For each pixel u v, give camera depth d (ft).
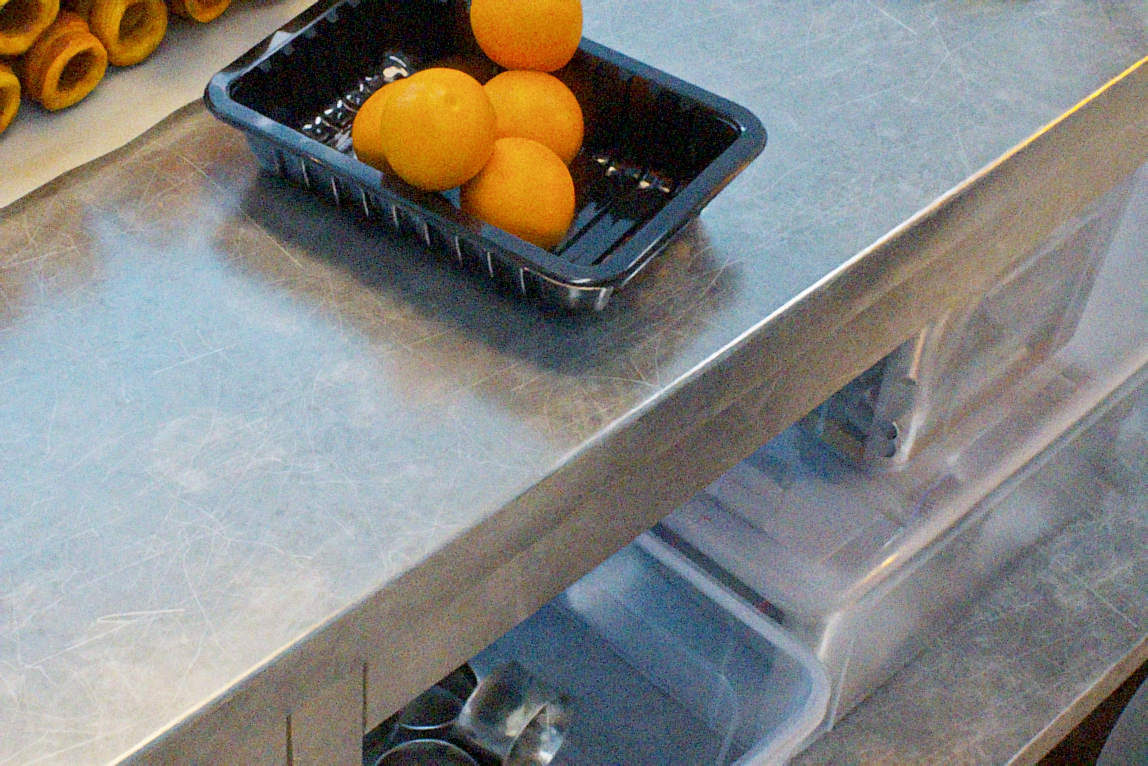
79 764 2.793
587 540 3.399
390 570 3.036
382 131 3.355
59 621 2.956
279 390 3.275
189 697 2.873
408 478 3.157
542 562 3.336
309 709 3.075
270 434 3.211
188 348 3.332
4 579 3.004
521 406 3.264
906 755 5.503
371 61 3.804
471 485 3.151
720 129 3.537
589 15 3.958
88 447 3.183
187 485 3.136
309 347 3.341
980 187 3.693
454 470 3.171
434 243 3.462
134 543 3.057
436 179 3.328
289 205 3.570
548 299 3.362
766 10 3.984
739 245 3.530
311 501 3.121
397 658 3.182
